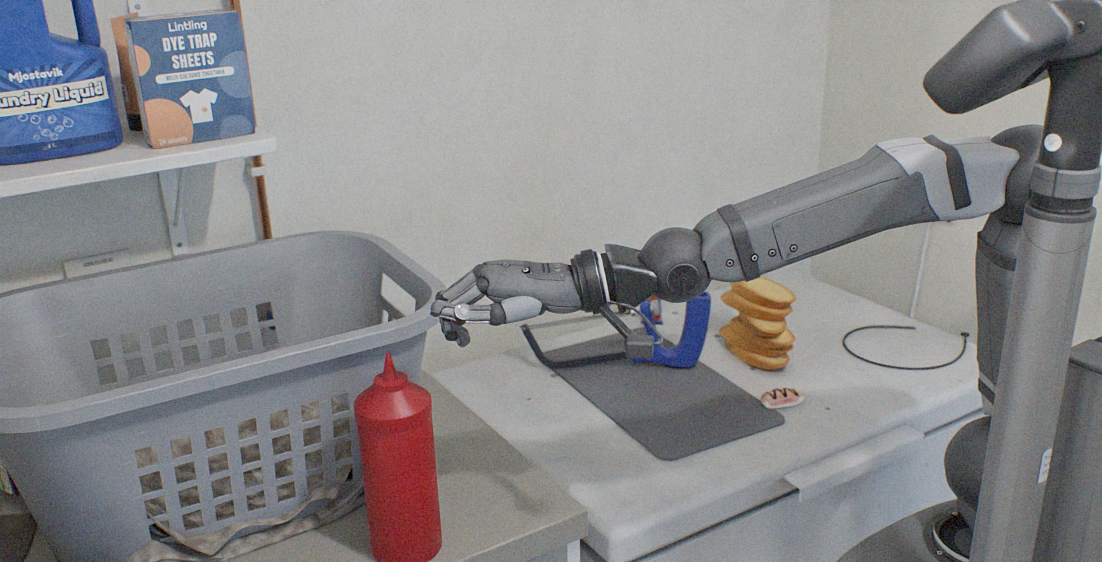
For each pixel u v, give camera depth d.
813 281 1.962
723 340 1.735
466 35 1.609
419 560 1.107
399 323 1.114
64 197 1.370
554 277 1.005
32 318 1.234
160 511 1.126
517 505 1.209
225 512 1.169
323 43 1.492
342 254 1.388
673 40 1.827
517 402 1.556
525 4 1.647
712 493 1.328
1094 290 1.670
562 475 1.370
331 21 1.488
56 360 1.256
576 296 1.011
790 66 1.997
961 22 1.765
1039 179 0.817
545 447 1.436
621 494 1.325
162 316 1.309
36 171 1.151
